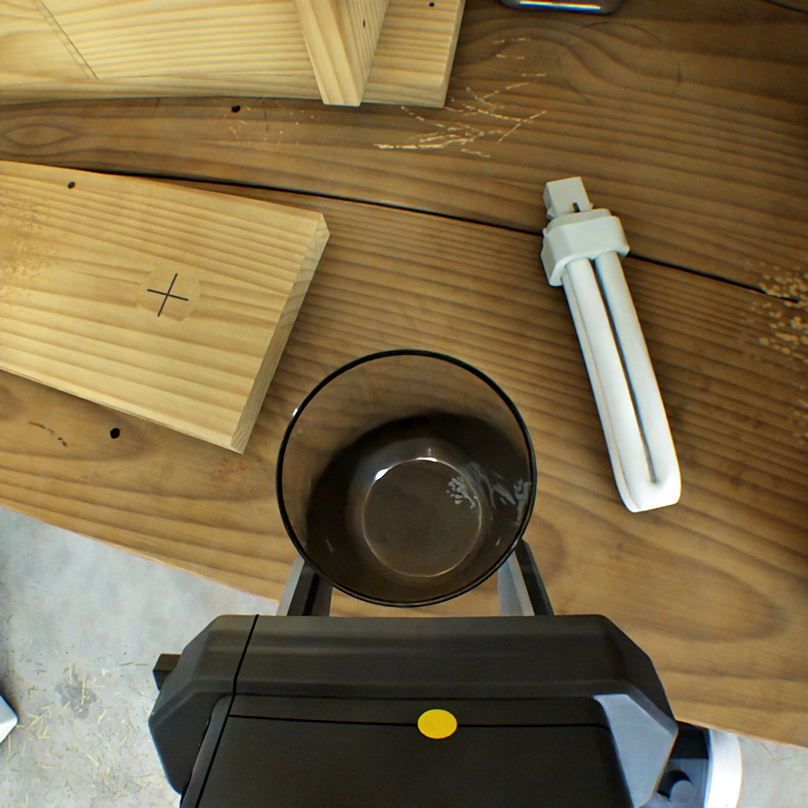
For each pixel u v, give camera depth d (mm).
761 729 239
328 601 207
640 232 284
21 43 319
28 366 320
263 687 131
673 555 259
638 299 280
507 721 118
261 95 338
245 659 138
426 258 304
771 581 248
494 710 121
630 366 253
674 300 276
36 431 335
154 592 1261
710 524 258
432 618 145
